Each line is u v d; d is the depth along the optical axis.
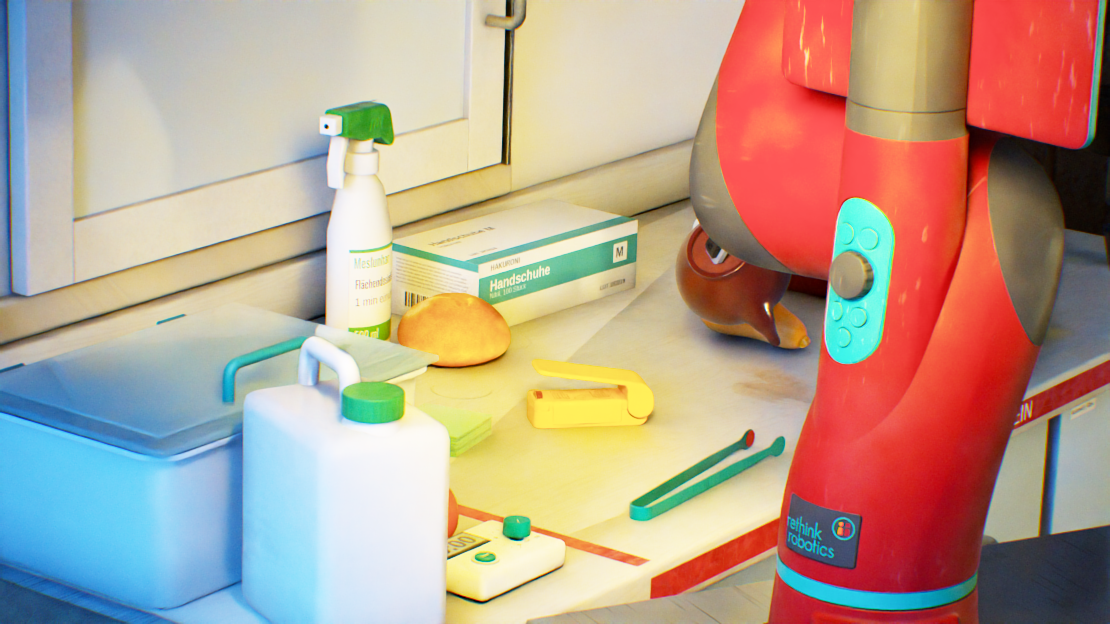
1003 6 2.040
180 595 2.334
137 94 2.796
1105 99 2.762
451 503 2.457
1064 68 2.017
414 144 3.114
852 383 2.100
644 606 2.332
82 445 2.327
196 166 2.877
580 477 2.643
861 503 2.109
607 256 3.143
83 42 2.729
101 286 2.815
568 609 2.367
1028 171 2.142
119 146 2.791
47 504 2.366
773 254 2.240
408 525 2.243
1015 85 2.046
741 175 2.230
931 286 2.084
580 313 3.097
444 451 2.243
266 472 2.278
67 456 2.340
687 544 2.501
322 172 3.009
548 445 2.718
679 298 3.158
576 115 3.370
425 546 2.255
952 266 2.095
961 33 2.050
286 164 2.972
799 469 2.143
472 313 2.907
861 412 2.101
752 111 2.239
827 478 2.119
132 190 2.815
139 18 2.779
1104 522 3.152
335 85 3.012
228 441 2.325
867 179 2.074
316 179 3.004
